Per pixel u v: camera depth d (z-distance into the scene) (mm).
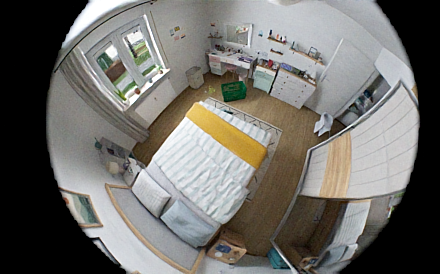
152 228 575
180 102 2543
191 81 2566
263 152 1340
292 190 1499
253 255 797
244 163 1277
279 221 1202
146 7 680
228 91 2699
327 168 1076
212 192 1052
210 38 2485
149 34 1159
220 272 322
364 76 918
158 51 1489
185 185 1071
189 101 2555
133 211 598
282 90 2309
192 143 1364
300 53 1589
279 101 2577
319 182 1079
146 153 1814
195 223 783
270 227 1154
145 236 389
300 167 1717
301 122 2253
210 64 2730
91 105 602
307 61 1762
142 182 957
